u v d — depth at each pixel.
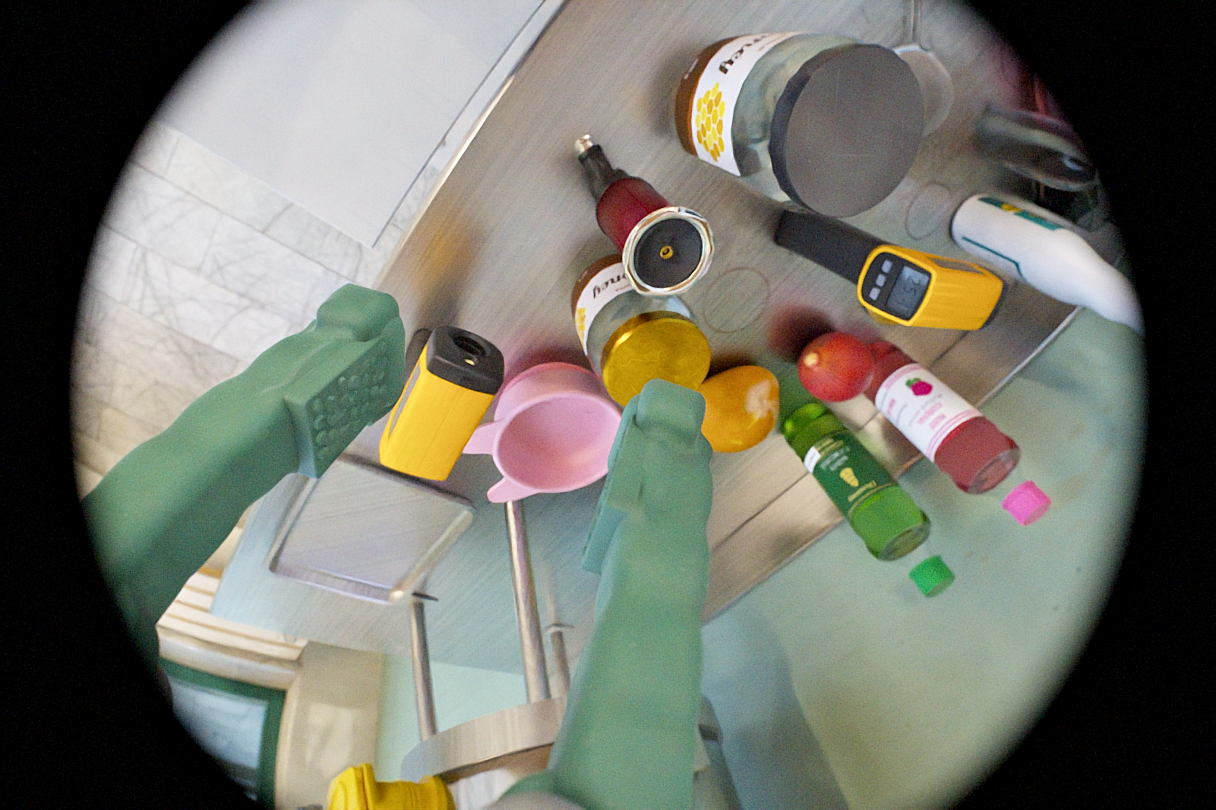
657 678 0.061
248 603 0.529
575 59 0.286
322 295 1.077
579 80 0.295
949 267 0.283
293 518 0.437
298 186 0.325
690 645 0.067
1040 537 0.397
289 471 0.091
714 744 0.394
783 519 0.610
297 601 0.545
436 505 0.492
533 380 0.393
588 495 0.541
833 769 0.440
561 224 0.350
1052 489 0.405
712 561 0.665
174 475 0.065
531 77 0.287
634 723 0.056
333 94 0.296
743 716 0.542
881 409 0.470
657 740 0.055
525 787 0.050
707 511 0.092
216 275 0.983
